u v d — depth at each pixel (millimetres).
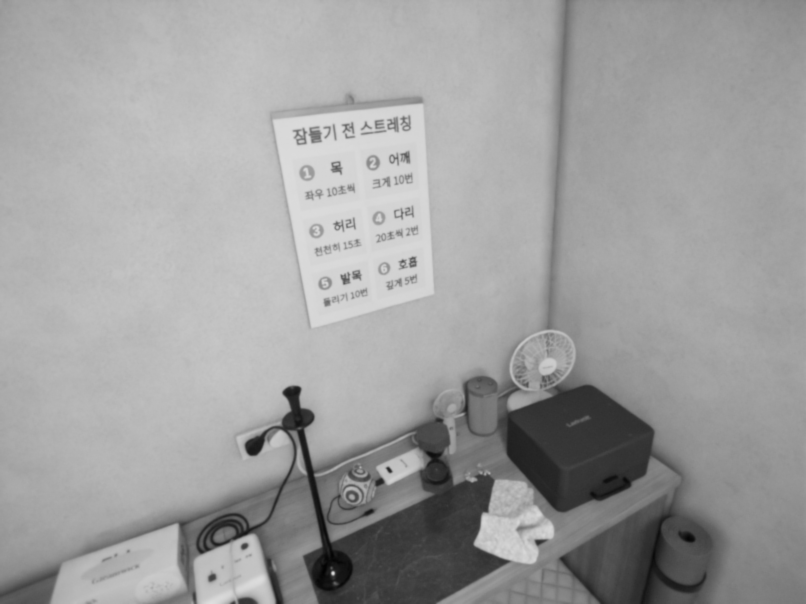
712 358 1005
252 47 855
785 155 788
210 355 1028
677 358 1084
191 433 1073
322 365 1165
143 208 869
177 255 925
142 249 893
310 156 965
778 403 903
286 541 1069
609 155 1109
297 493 1197
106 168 821
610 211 1149
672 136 959
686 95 911
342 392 1221
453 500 1133
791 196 796
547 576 1596
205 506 1159
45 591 1000
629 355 1212
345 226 1054
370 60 956
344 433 1273
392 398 1305
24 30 710
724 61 835
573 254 1301
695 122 909
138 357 961
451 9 992
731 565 1091
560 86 1184
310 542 1062
